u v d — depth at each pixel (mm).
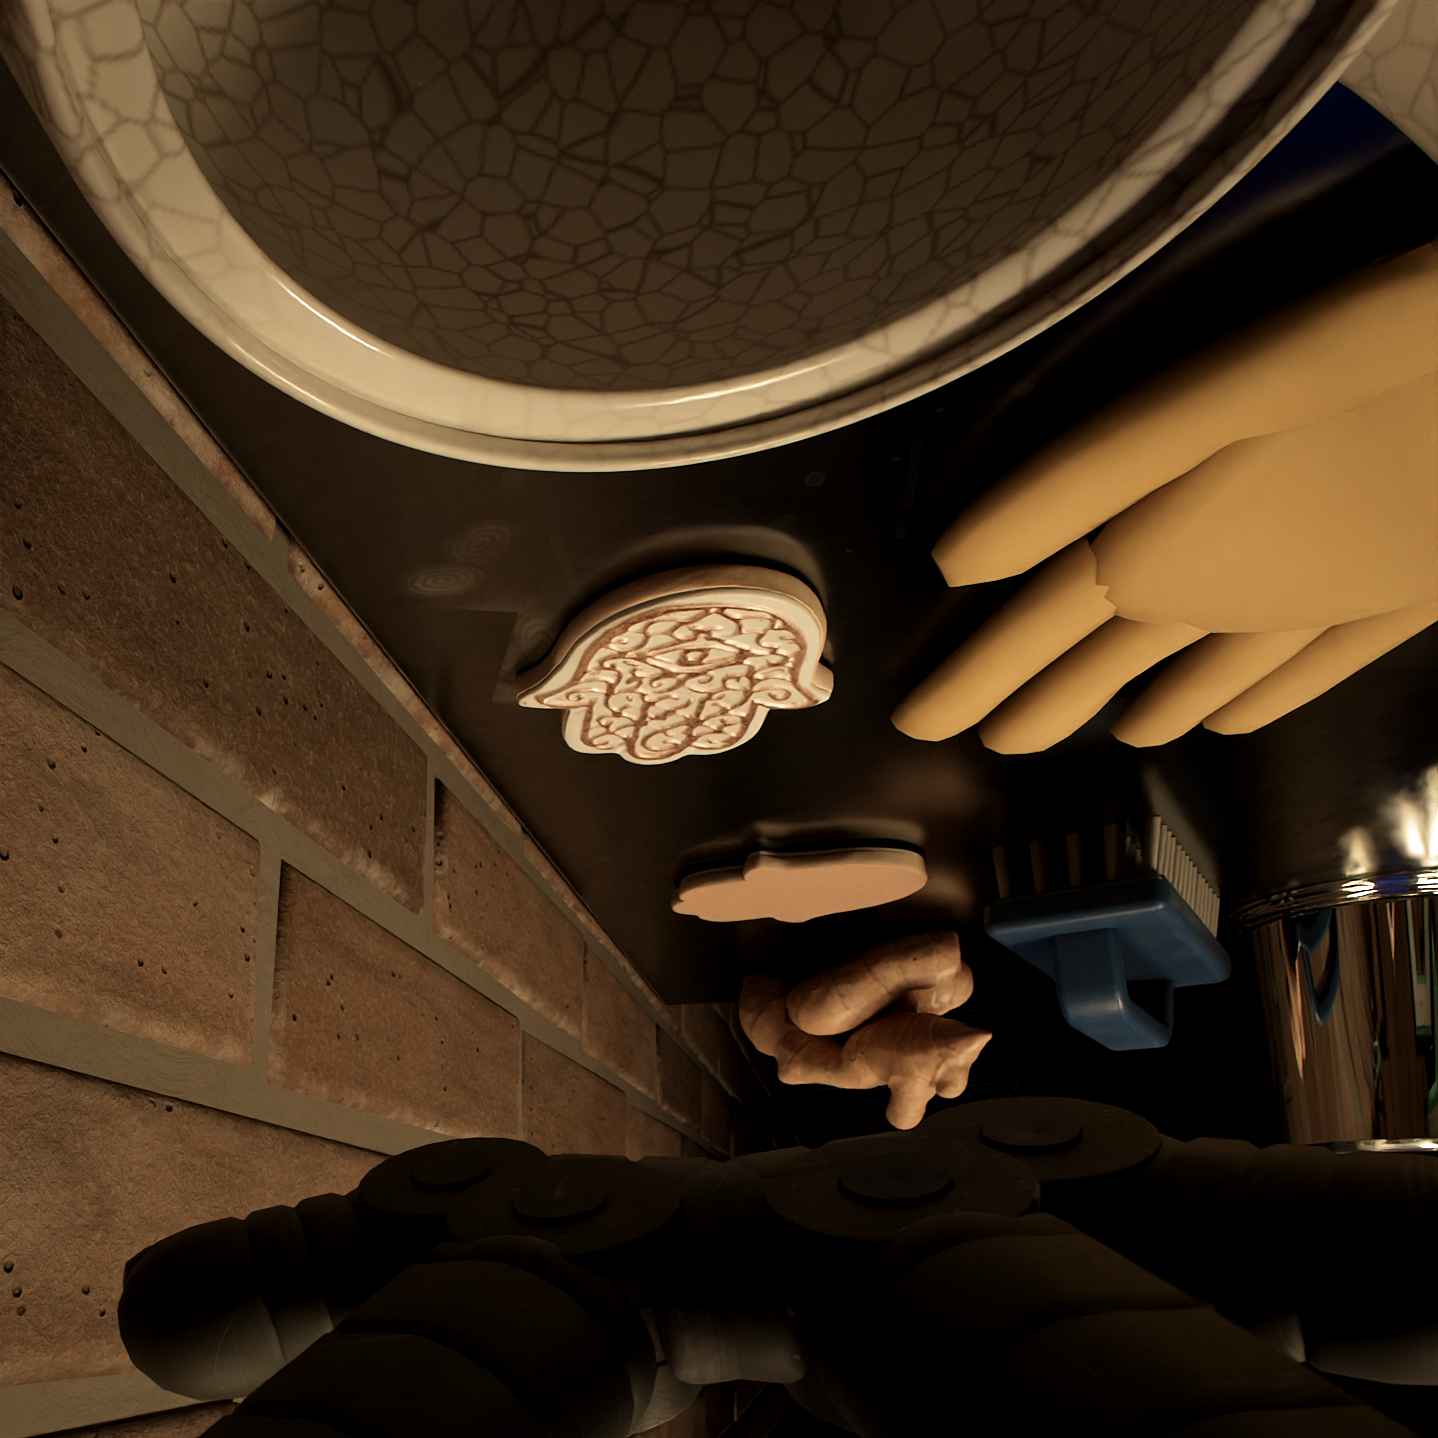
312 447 247
